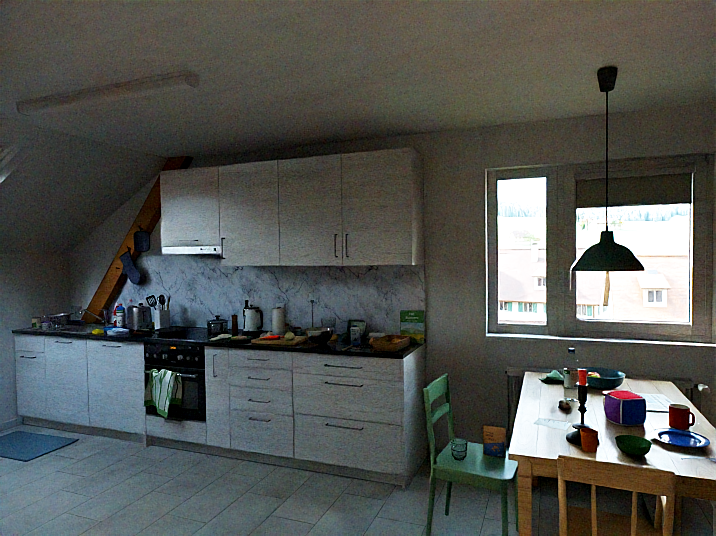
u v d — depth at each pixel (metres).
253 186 3.841
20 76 2.422
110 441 4.159
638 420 2.254
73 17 1.836
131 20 1.866
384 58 2.267
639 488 1.553
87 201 4.436
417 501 3.077
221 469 3.581
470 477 2.483
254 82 2.556
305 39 2.054
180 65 2.313
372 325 3.882
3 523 2.894
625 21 1.936
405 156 3.388
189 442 3.910
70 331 4.585
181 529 2.802
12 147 3.519
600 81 2.456
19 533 2.786
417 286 3.737
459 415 3.670
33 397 4.481
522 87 2.697
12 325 4.554
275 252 3.790
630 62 2.361
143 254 4.726
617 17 1.902
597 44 2.148
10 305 4.538
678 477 1.772
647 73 2.512
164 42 2.062
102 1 1.725
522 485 2.002
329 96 2.801
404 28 1.967
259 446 3.612
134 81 2.490
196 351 3.790
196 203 4.045
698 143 3.063
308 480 3.386
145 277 4.709
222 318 4.401
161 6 1.765
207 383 3.763
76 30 1.942
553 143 3.367
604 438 2.125
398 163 3.408
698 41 2.133
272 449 3.572
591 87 2.715
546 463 1.934
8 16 1.821
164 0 1.724
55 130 3.455
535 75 2.516
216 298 4.417
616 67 2.423
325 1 1.748
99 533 2.774
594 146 3.275
